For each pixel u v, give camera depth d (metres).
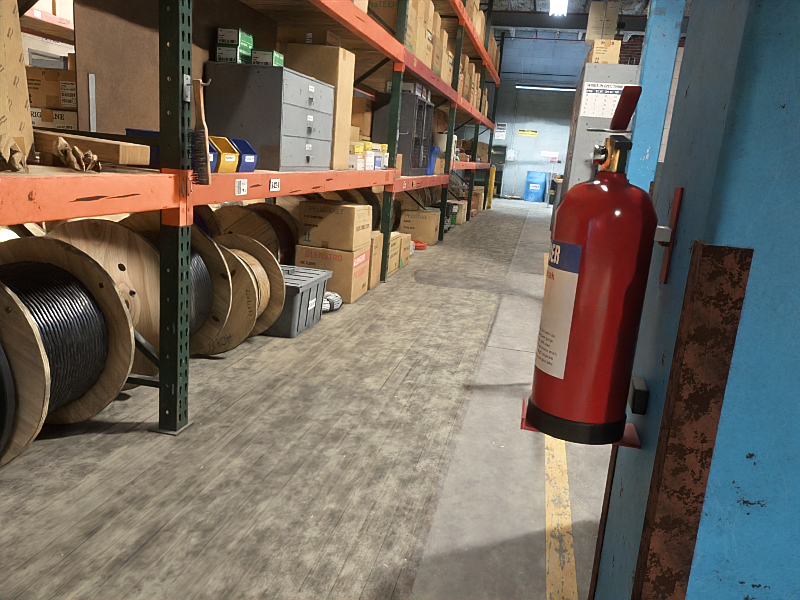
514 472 2.213
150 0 2.540
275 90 2.926
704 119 0.854
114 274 2.492
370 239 4.737
